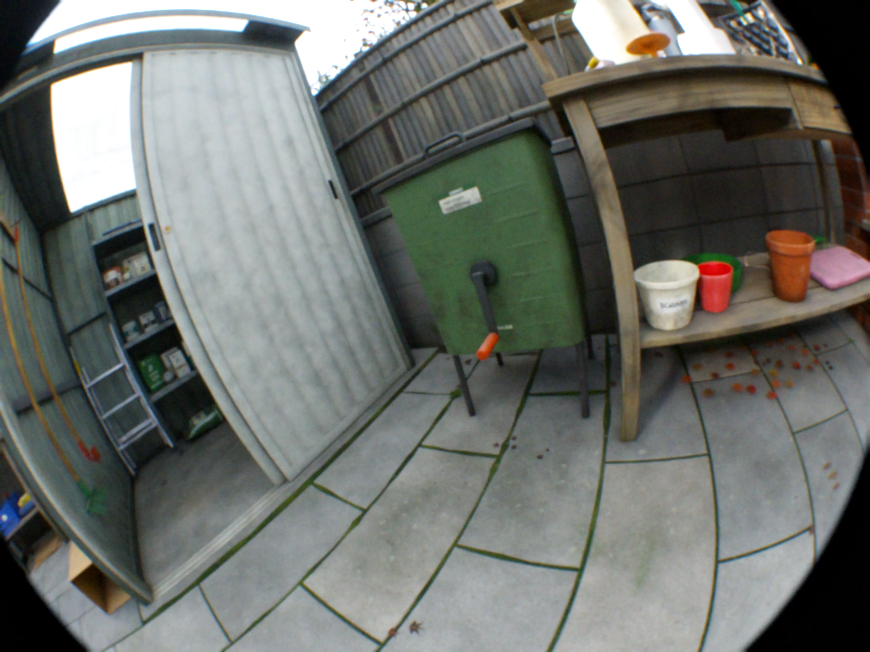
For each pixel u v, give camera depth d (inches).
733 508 9.12
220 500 33.96
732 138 15.15
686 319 17.87
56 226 33.56
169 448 57.54
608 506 17.88
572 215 41.03
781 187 15.48
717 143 21.59
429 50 40.05
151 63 19.41
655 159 29.57
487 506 23.92
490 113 41.30
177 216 27.84
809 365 10.33
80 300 42.54
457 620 13.25
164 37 19.01
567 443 27.28
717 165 23.22
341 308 48.93
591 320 45.99
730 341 24.68
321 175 48.32
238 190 35.23
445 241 29.60
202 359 30.44
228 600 15.83
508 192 24.04
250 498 33.75
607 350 39.27
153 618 9.09
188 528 27.35
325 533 25.67
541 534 18.60
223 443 53.49
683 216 30.34
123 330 50.53
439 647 11.10
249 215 36.83
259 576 19.79
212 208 31.98
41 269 28.46
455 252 29.56
